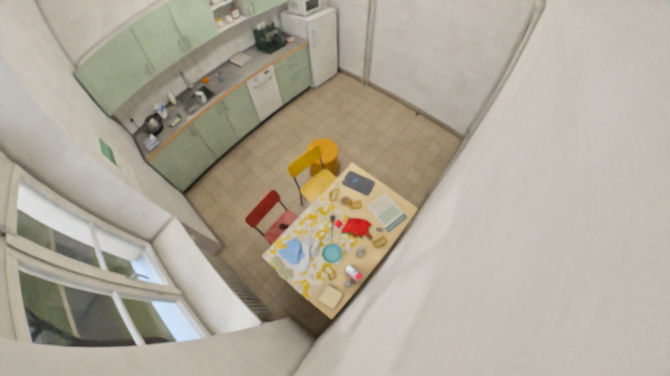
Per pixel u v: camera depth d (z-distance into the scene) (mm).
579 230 77
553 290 74
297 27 2746
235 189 2808
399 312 313
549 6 527
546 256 95
